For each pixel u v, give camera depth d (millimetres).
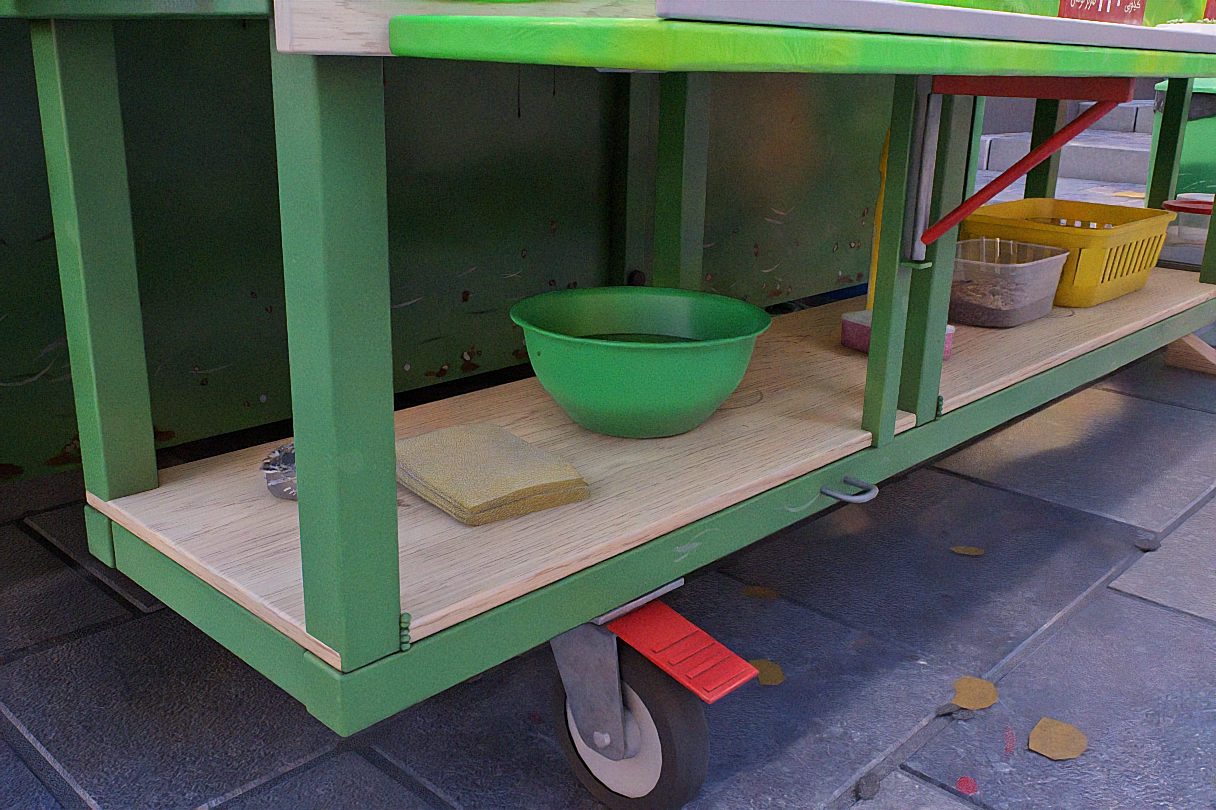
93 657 916
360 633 539
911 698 888
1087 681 921
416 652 569
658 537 703
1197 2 1111
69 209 654
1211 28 898
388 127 1273
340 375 498
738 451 825
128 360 694
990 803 765
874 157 2050
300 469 528
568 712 755
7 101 981
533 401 930
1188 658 961
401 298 1340
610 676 703
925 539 1188
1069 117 6300
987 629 1002
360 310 498
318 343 495
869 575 1101
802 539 1180
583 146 1504
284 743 810
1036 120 1640
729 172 1747
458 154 1354
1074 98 726
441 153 1336
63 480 1283
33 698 857
